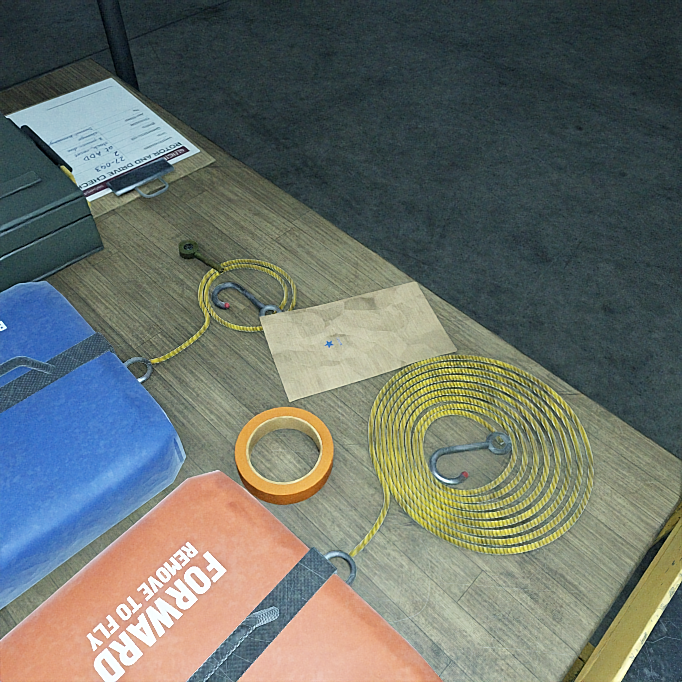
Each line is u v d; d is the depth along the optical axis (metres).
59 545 0.562
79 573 0.522
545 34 3.195
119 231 0.887
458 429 0.704
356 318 0.799
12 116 1.040
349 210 2.322
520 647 0.567
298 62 2.963
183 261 0.854
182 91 2.780
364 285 0.836
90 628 0.488
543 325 2.004
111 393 0.620
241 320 0.793
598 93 2.865
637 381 1.879
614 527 0.639
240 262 0.851
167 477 0.622
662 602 0.431
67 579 0.592
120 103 1.074
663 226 2.314
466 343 0.780
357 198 2.366
